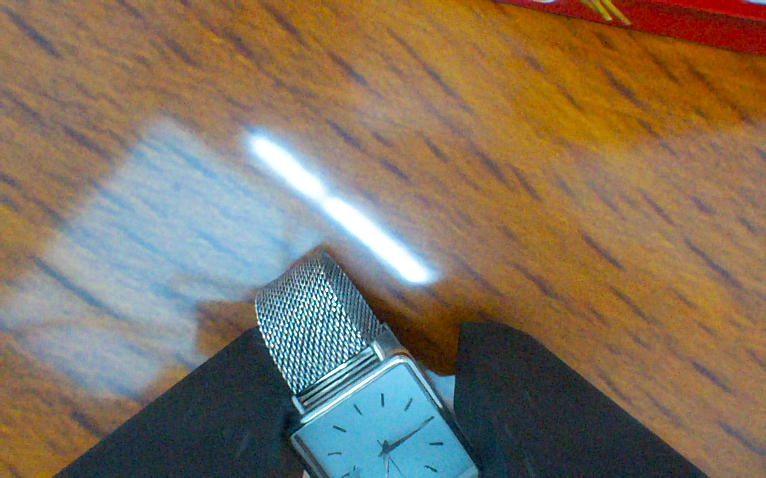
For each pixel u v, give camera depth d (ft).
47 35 0.319
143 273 0.340
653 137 0.358
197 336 0.347
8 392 0.342
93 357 0.343
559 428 0.209
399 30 0.336
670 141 0.359
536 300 0.364
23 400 0.343
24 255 0.333
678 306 0.373
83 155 0.329
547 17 0.343
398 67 0.339
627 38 0.348
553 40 0.345
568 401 0.228
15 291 0.335
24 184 0.328
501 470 0.194
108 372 0.345
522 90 0.347
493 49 0.342
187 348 0.348
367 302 0.354
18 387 0.342
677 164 0.361
